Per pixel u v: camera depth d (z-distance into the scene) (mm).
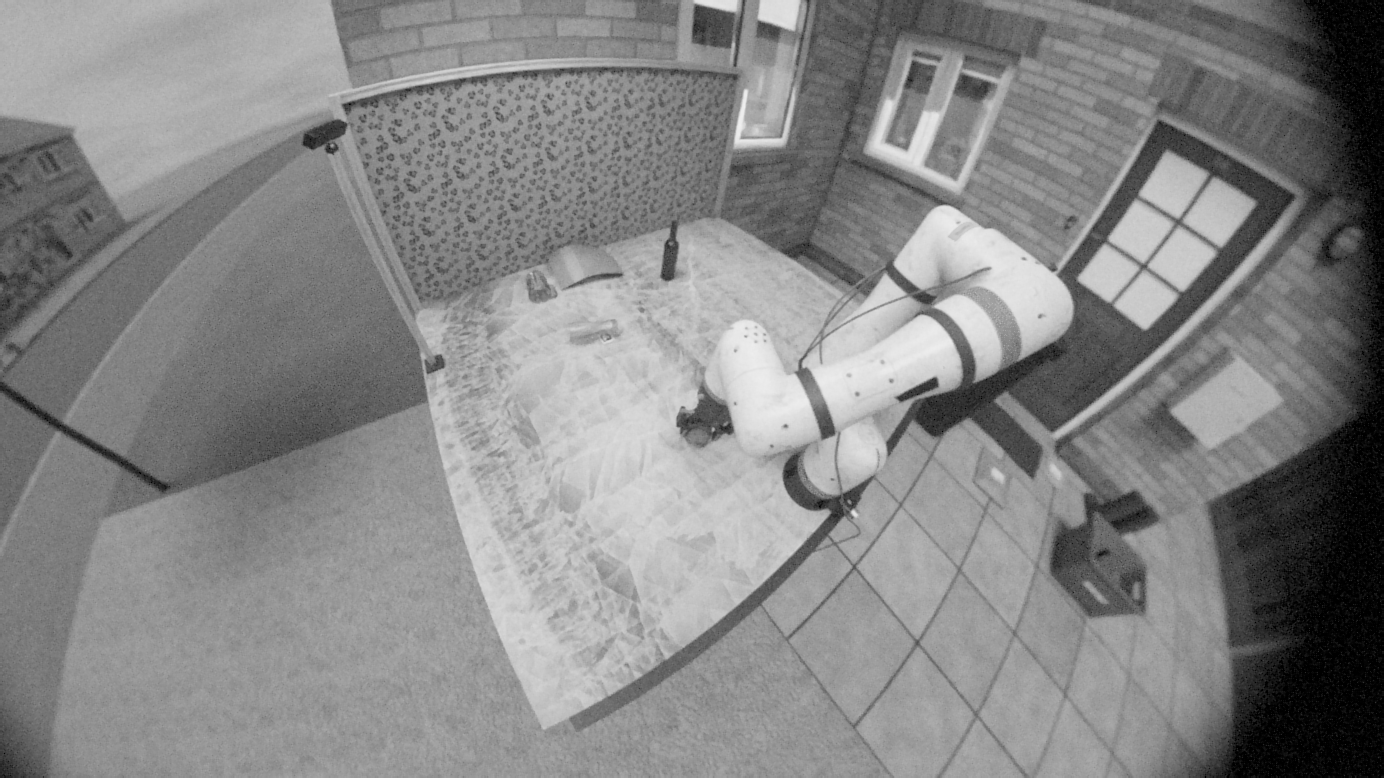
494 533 604
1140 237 610
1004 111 1038
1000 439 1278
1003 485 1054
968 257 329
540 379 918
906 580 898
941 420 1305
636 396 876
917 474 1244
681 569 554
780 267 1360
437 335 1046
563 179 1169
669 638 456
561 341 1030
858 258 2330
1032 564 744
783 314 1125
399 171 853
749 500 653
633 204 1413
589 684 397
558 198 1209
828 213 2445
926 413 1386
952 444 1329
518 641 449
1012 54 878
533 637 457
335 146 485
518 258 1281
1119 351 791
